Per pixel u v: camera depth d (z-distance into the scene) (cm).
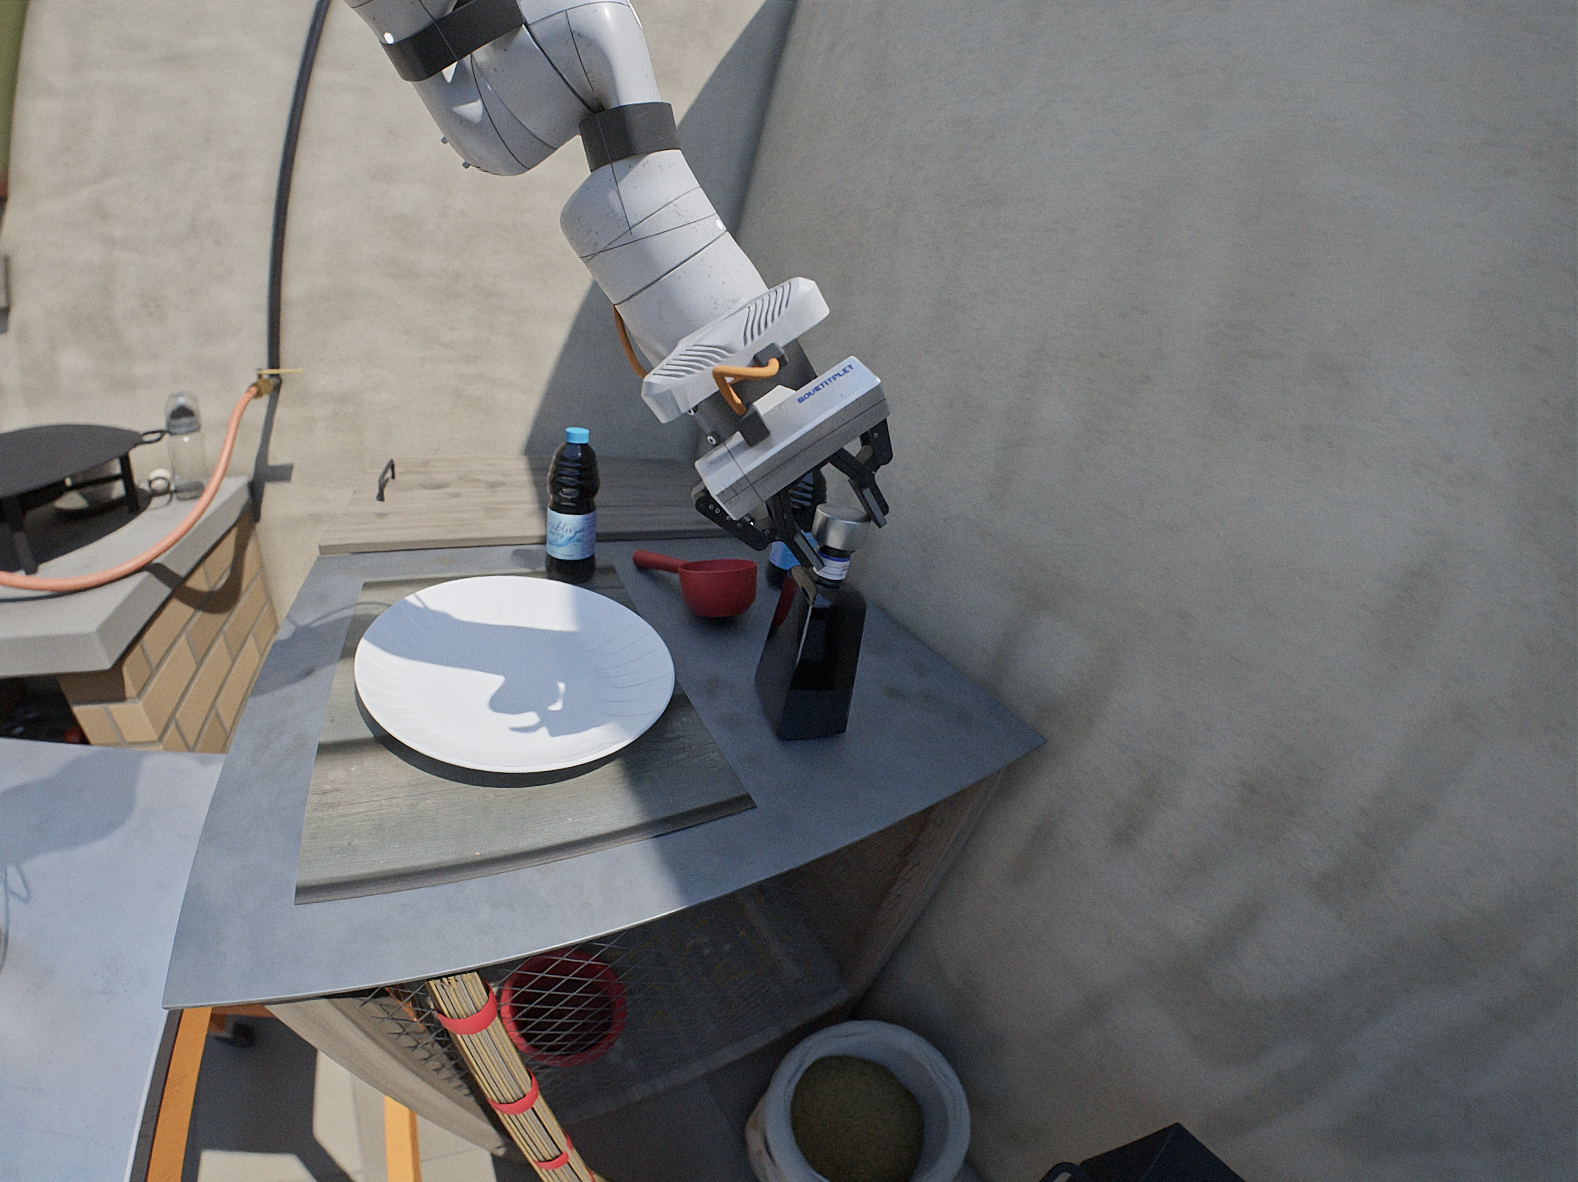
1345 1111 18.4
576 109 16.3
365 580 42.9
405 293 67.9
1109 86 34.7
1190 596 37.1
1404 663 23.1
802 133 76.3
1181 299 34.8
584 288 86.6
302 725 25.7
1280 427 30.0
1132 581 41.4
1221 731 34.7
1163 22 28.2
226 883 14.5
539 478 79.5
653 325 22.6
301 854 18.2
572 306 86.9
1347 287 23.8
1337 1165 16.7
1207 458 35.1
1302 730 29.2
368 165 53.5
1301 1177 18.7
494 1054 20.2
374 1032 19.0
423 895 20.0
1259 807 31.5
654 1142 51.5
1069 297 43.4
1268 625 31.8
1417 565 22.4
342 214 54.8
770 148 85.2
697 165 86.0
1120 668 42.5
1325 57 18.9
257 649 62.9
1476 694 18.6
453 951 18.1
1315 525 28.5
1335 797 26.5
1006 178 46.6
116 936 11.2
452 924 19.3
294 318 57.3
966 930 57.5
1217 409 34.0
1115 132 35.8
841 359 72.2
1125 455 41.1
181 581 40.2
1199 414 35.2
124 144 23.9
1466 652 19.4
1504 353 15.5
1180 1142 19.0
